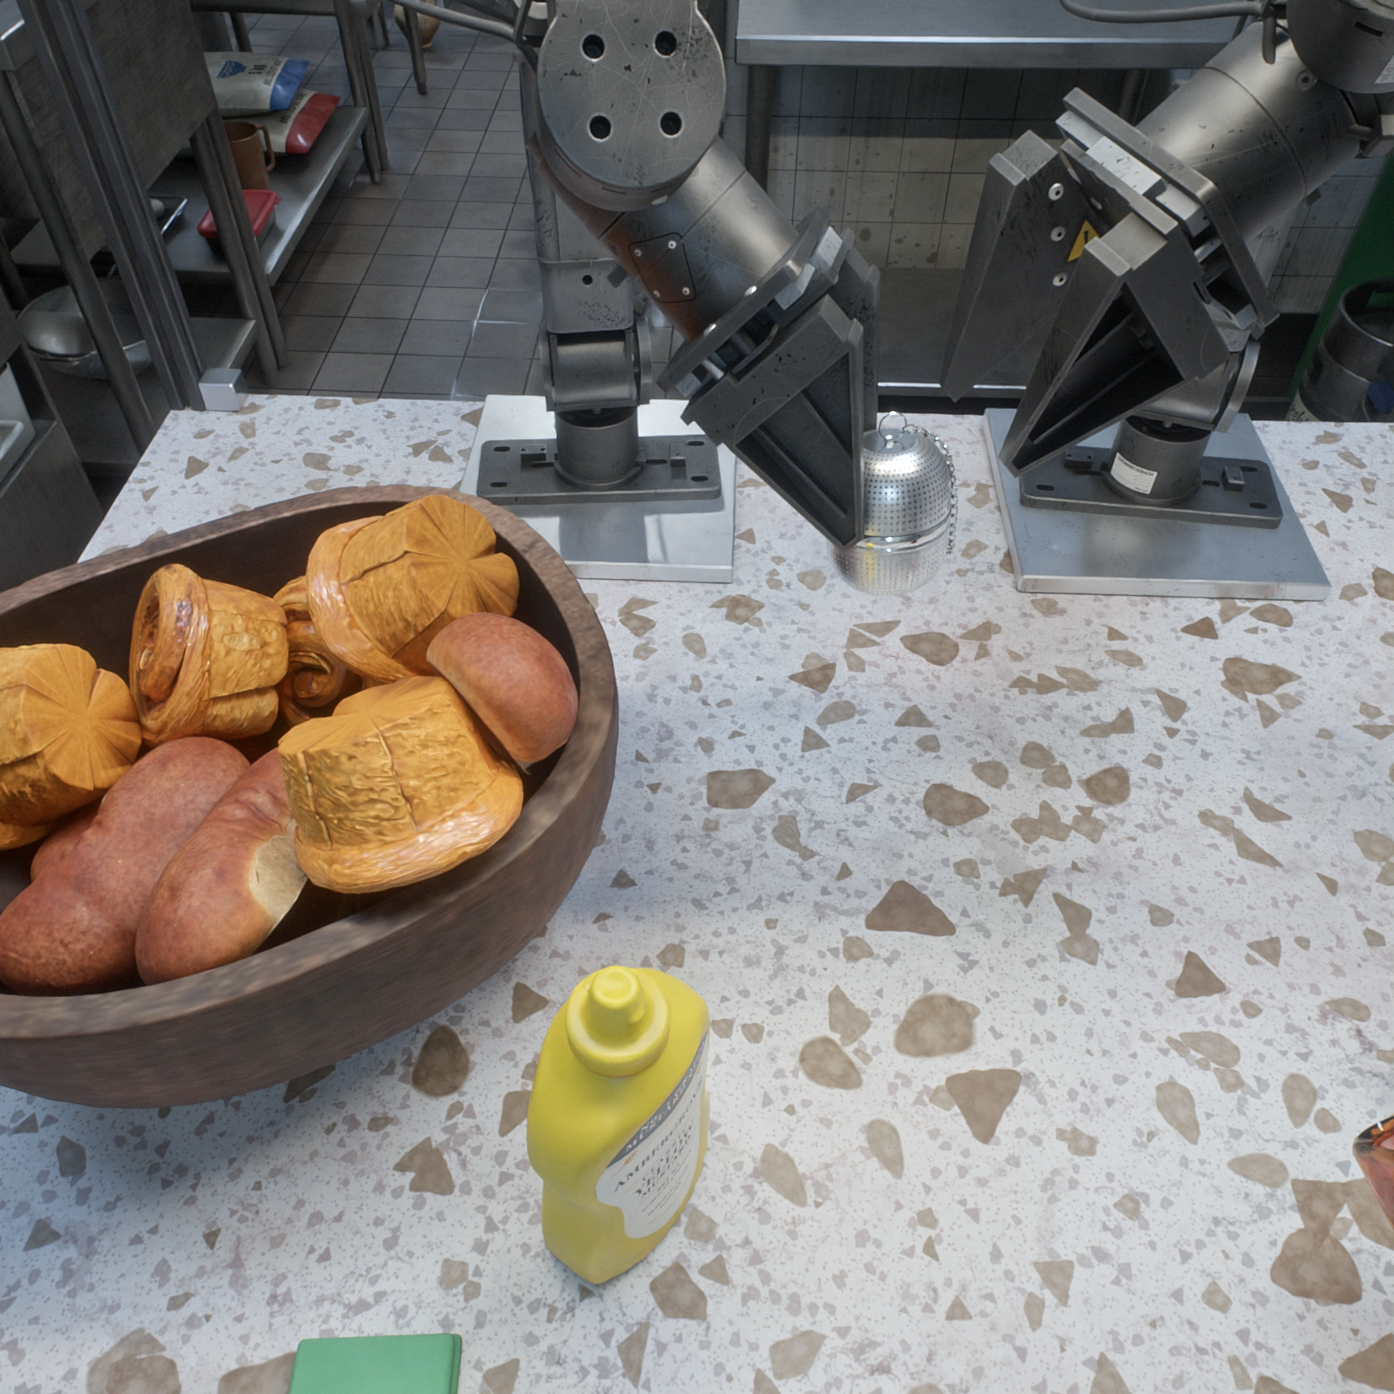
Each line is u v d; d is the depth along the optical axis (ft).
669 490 3.024
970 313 1.676
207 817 1.783
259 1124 1.977
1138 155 1.443
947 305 7.660
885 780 2.479
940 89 7.320
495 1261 1.830
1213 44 5.579
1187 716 2.605
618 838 2.375
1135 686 2.667
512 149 11.073
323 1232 1.860
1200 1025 2.101
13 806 1.955
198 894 1.627
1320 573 2.850
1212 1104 2.004
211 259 8.220
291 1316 1.780
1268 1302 1.797
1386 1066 2.053
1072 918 2.250
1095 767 2.505
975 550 2.992
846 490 1.645
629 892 2.287
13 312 7.965
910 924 2.239
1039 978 2.163
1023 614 2.829
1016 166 1.586
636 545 2.922
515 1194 1.898
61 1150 1.951
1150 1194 1.902
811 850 2.356
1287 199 1.461
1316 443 3.304
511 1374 1.726
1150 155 1.423
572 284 2.584
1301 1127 1.979
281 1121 1.980
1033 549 2.912
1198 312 1.443
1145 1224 1.871
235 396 3.371
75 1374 1.732
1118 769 2.501
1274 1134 1.970
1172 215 1.403
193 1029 1.556
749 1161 1.933
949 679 2.681
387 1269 1.823
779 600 2.863
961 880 2.308
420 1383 1.672
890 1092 2.014
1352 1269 1.831
